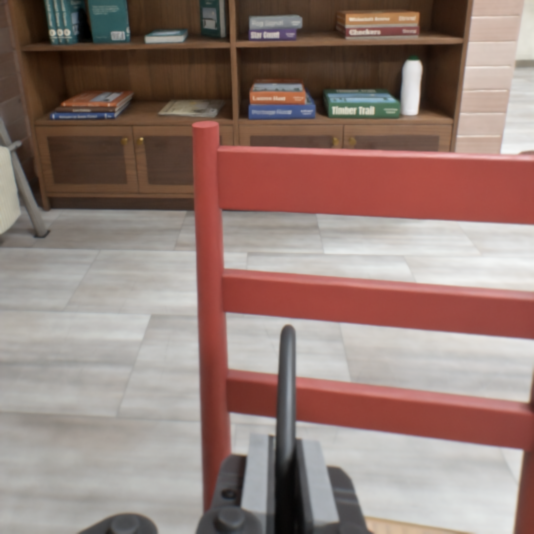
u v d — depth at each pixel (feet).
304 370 3.450
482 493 2.597
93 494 2.651
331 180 1.215
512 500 2.558
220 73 6.336
